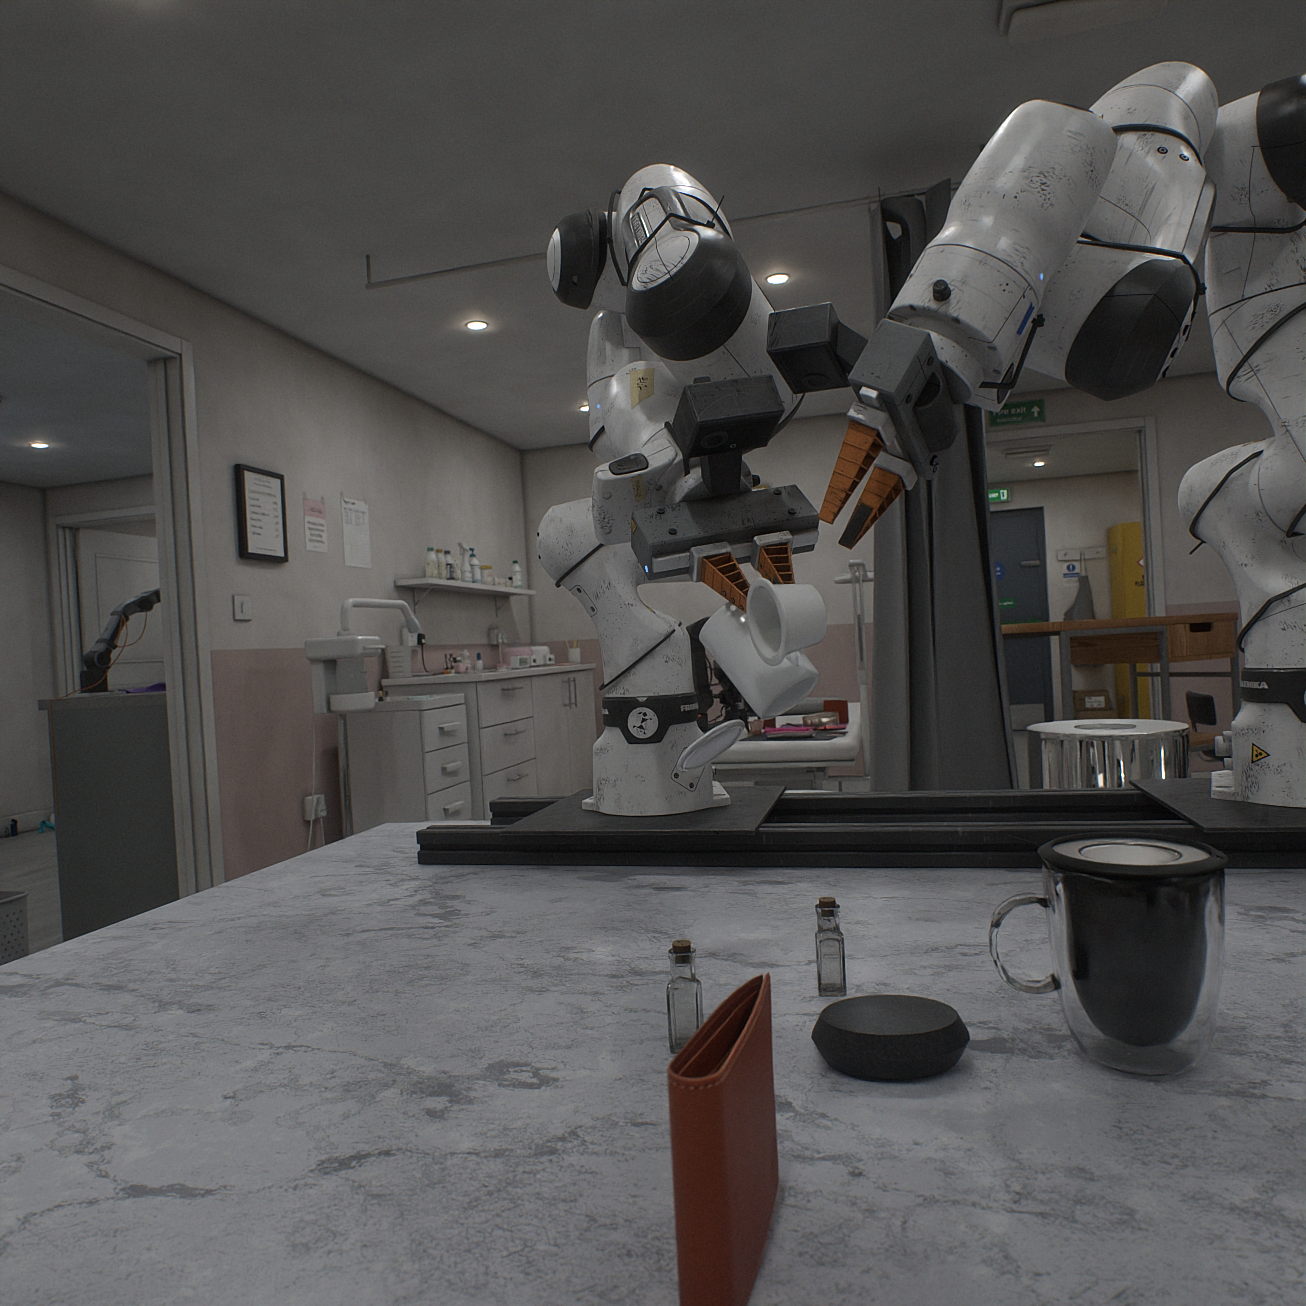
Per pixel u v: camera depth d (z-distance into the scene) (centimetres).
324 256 296.6
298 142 230.6
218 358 324.5
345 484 398.8
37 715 611.1
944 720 248.7
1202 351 456.3
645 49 202.5
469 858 108.7
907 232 251.3
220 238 279.6
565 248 102.9
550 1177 42.8
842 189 271.6
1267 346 91.6
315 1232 39.4
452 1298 34.9
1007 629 361.2
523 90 214.9
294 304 334.5
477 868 106.9
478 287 329.3
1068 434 515.1
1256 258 91.0
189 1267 37.4
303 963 75.8
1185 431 500.3
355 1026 62.0
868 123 236.9
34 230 253.8
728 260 68.1
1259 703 96.2
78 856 329.7
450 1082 53.0
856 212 287.0
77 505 617.3
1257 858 87.4
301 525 366.9
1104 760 214.7
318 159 239.1
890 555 259.1
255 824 331.1
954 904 82.1
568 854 105.5
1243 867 87.7
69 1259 38.3
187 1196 42.6
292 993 68.9
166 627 308.5
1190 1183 39.3
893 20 197.0
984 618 251.3
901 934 74.8
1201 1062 50.0
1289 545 97.3
